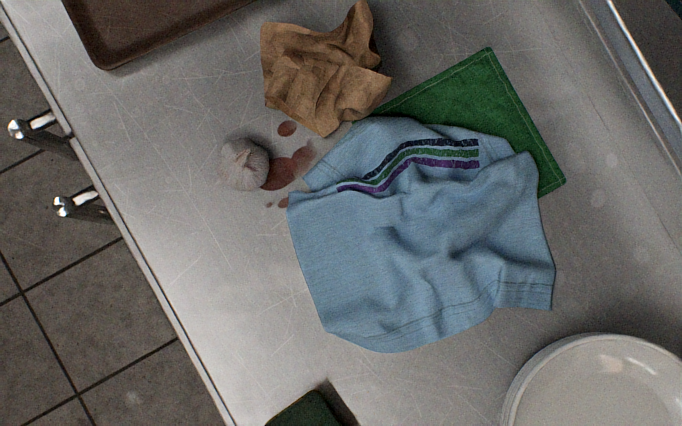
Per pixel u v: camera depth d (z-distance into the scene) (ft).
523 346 3.324
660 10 1.886
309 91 3.310
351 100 3.169
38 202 6.139
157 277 3.335
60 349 6.095
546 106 3.364
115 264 6.120
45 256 6.123
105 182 3.349
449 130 3.319
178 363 6.093
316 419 3.207
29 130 3.730
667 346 3.325
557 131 3.359
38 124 3.760
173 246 3.339
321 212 3.278
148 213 3.344
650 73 1.882
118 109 3.361
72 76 3.366
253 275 3.334
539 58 3.372
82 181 6.145
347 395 3.315
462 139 3.313
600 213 3.346
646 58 1.882
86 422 6.075
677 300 3.332
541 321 3.328
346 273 3.326
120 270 6.118
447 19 3.378
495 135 3.352
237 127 3.359
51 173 6.147
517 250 3.328
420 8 3.379
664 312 3.330
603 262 3.338
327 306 3.317
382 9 3.379
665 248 3.341
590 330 3.327
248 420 3.311
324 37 3.295
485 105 3.360
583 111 3.363
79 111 3.360
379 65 3.231
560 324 3.328
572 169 3.353
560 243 3.341
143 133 3.357
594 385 3.175
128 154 3.354
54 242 6.127
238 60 3.370
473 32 3.376
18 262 6.121
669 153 2.965
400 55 3.371
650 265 3.338
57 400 6.081
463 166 3.312
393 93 3.365
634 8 1.886
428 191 3.234
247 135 3.357
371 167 3.299
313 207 3.260
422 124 3.328
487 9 3.379
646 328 3.328
